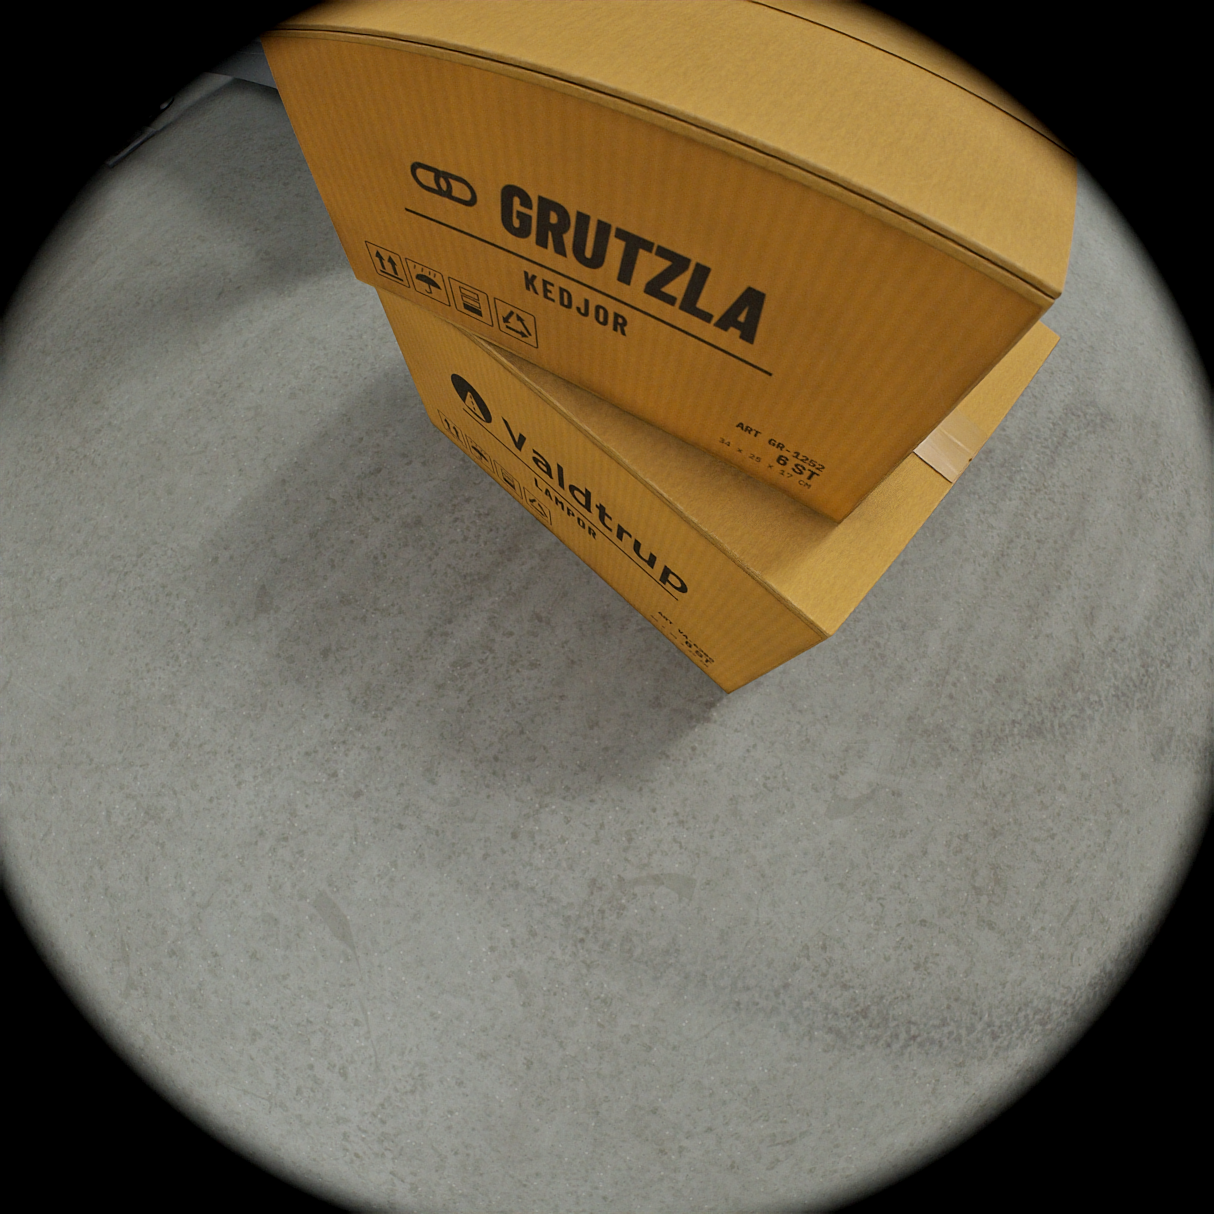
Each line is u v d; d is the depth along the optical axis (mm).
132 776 470
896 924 445
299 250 653
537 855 460
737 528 307
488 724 490
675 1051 416
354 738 485
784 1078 409
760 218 182
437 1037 417
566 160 200
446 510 550
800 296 201
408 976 430
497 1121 398
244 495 553
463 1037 417
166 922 435
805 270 190
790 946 440
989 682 506
